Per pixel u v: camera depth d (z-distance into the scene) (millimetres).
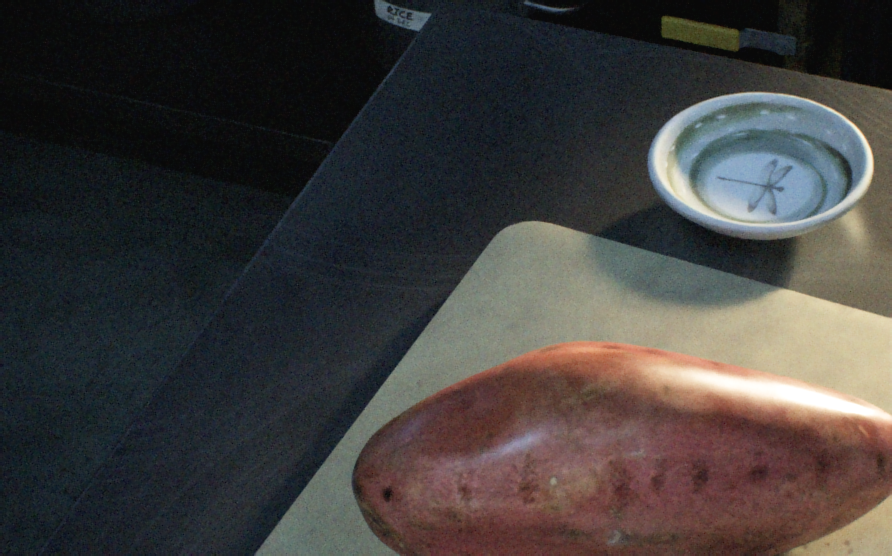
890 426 851
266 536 907
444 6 1168
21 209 2543
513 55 1134
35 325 2399
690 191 1032
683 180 1037
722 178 1040
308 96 2342
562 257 999
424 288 1010
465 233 1036
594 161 1069
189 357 986
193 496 925
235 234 2490
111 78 2385
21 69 2407
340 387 967
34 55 2424
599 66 1123
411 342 985
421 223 1043
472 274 994
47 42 2440
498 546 814
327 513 895
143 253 2475
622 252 999
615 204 1045
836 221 1028
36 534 2180
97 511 922
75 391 2322
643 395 808
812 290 996
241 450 943
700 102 1098
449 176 1067
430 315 997
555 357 818
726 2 2425
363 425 930
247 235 2488
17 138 2639
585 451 798
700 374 825
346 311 1002
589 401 802
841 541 870
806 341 952
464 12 1163
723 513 815
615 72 1119
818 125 1050
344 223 1046
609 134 1083
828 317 962
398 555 877
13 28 2464
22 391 2326
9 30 2461
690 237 1026
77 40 2440
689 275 986
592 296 979
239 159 2586
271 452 941
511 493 799
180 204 2533
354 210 1052
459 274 1016
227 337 994
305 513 896
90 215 2528
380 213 1050
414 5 2269
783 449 822
